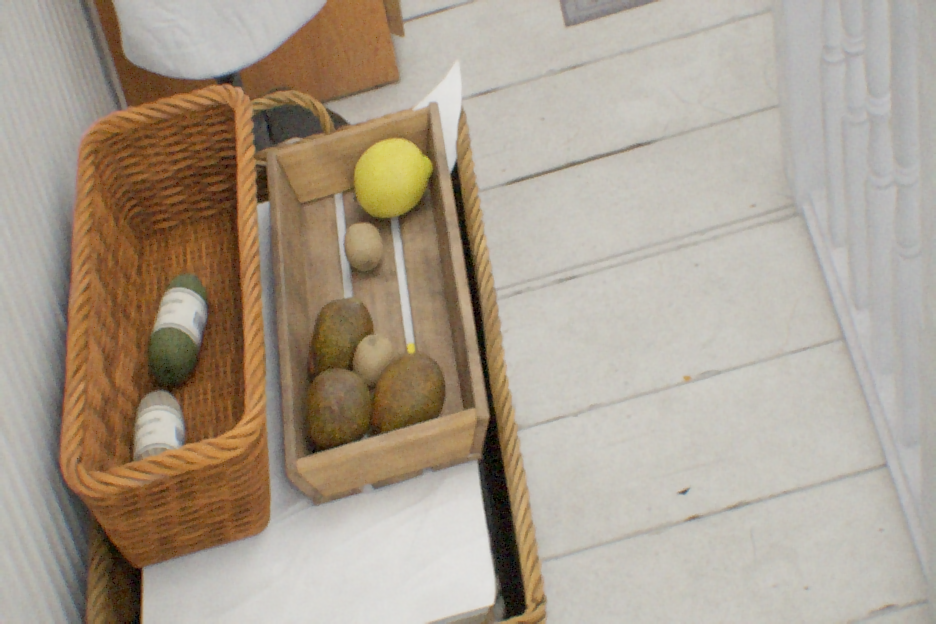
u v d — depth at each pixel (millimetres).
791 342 2540
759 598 2285
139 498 1868
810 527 2337
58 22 2390
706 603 2297
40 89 2241
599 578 2355
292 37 3003
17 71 2145
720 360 2546
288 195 2229
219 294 2187
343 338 1990
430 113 2224
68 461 1870
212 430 2048
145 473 1842
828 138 2486
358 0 2980
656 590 2325
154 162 2248
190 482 1867
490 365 2015
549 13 3117
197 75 2414
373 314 2117
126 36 2369
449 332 2072
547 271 2726
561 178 2849
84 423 1933
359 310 2007
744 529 2356
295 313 2090
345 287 2171
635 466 2458
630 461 2465
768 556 2322
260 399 1874
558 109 2953
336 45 3022
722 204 2739
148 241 2274
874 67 2157
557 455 2498
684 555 2350
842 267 2568
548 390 2577
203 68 2413
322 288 2161
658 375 2552
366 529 1931
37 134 2175
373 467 1932
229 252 2230
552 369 2601
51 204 2182
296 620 1874
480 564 1872
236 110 2179
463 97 3024
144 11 2345
